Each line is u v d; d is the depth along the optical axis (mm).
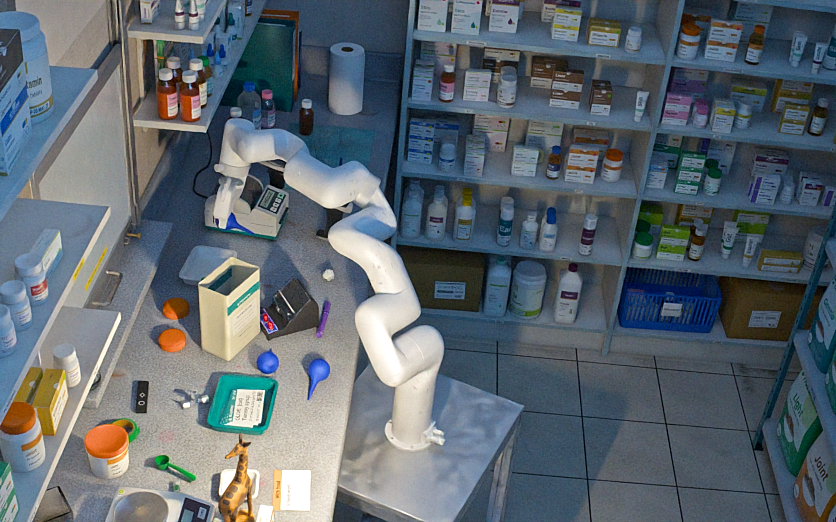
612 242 3959
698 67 3425
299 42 3611
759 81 3756
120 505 2089
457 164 3760
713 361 4133
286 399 2456
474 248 3856
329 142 3418
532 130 3817
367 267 2425
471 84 3559
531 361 4041
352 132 3485
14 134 1511
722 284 4155
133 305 2525
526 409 3825
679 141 3803
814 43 3661
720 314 4155
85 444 2179
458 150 3841
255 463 2287
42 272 1680
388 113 3617
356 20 3713
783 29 3642
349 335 2661
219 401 2417
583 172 3711
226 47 2948
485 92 3578
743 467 3676
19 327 1633
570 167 3702
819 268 3342
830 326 3233
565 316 4028
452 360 4007
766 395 3995
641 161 3684
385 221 2493
